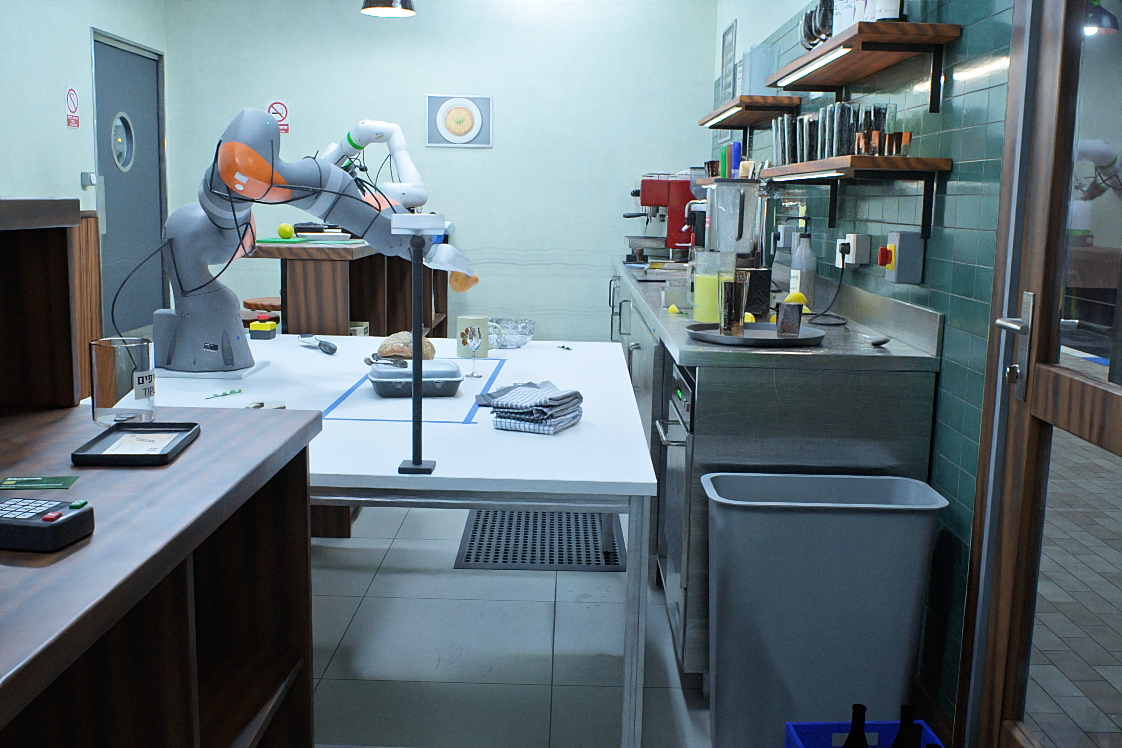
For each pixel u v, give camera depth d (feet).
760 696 7.902
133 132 21.117
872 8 8.853
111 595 3.098
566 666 9.693
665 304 11.776
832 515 7.624
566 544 13.014
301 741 5.957
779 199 15.211
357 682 9.264
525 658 9.842
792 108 14.267
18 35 16.395
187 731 4.012
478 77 22.562
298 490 5.737
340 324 12.773
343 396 8.753
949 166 8.266
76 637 2.875
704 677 9.059
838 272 11.768
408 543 13.031
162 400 8.405
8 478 4.236
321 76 22.575
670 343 9.131
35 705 4.001
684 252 23.095
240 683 5.483
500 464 6.645
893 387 8.465
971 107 7.905
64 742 4.023
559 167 22.837
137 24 20.925
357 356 10.943
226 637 5.866
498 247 23.101
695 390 8.586
